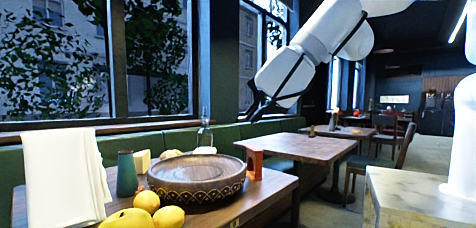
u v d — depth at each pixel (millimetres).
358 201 2053
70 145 459
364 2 459
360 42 401
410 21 4825
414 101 7217
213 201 506
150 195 458
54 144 445
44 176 402
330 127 1928
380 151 4254
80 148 463
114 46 1205
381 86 7855
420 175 639
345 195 1926
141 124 1261
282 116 2417
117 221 311
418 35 5783
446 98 6313
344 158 3710
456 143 491
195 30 1625
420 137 6169
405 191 520
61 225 372
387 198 481
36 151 417
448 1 3757
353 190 2228
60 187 408
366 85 6459
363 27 388
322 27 368
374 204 529
